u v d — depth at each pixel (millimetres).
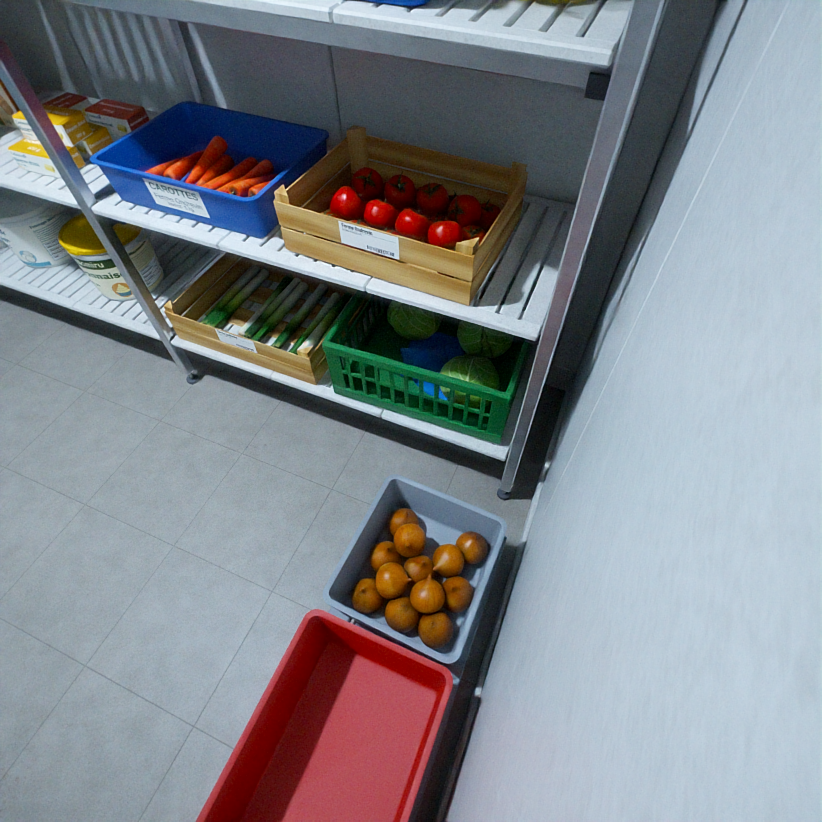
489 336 1265
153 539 1271
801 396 126
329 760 904
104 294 1501
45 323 1736
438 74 1017
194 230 1027
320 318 1431
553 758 252
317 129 1095
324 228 896
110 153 1043
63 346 1671
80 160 1162
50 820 941
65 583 1203
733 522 140
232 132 1179
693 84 771
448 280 864
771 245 184
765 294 173
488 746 552
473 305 899
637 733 158
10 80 876
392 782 886
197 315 1451
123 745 1011
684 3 793
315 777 890
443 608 1064
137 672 1090
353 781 886
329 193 1051
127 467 1396
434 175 1164
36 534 1277
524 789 295
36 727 1028
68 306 1502
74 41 1309
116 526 1291
